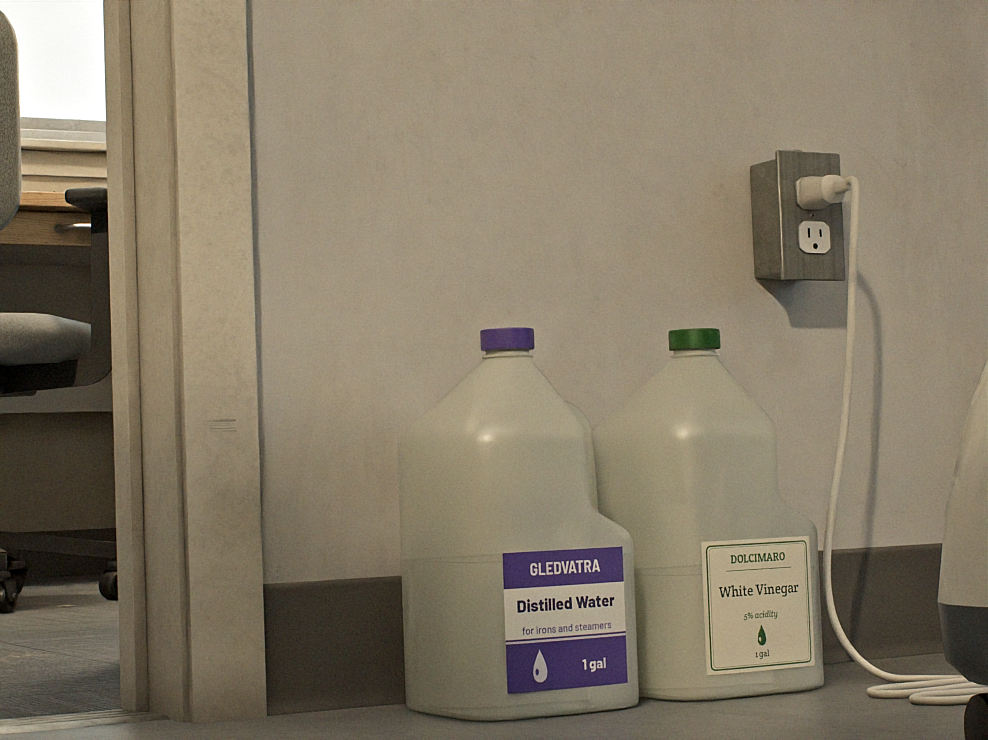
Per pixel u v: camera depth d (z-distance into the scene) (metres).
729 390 1.655
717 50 1.864
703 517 1.602
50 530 4.589
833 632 1.878
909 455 1.938
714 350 1.690
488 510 1.518
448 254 1.719
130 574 1.656
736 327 1.854
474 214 1.733
